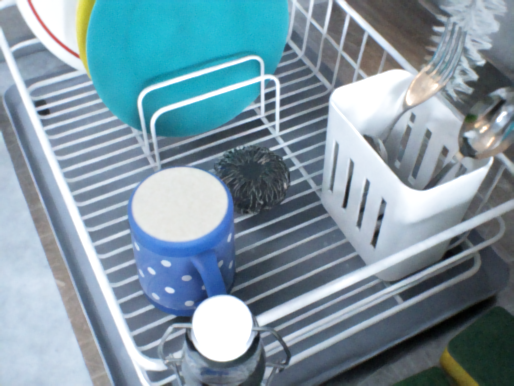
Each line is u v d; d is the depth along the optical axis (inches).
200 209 17.98
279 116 27.35
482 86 24.99
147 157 24.56
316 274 22.21
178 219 17.73
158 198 18.19
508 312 20.20
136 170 23.87
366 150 18.32
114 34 21.52
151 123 21.93
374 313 21.28
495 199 24.88
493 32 24.12
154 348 20.23
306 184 24.89
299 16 32.41
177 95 24.30
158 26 22.34
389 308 21.42
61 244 22.06
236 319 9.47
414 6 27.07
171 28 22.62
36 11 23.13
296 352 20.29
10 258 64.48
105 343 20.16
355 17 23.88
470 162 19.05
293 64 29.65
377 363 20.29
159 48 22.84
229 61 24.58
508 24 23.31
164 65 23.32
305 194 24.56
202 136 25.20
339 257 22.70
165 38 22.73
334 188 21.36
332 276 22.18
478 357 19.16
